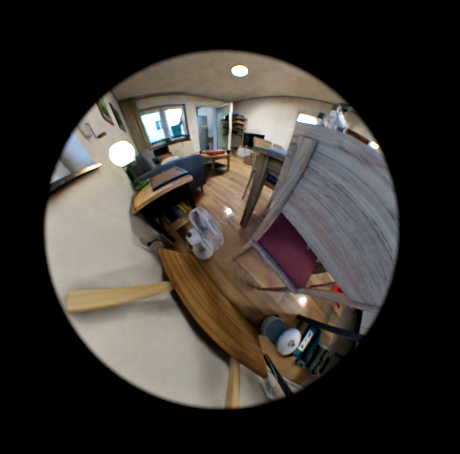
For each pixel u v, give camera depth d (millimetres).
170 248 773
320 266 316
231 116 1410
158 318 165
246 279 638
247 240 833
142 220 524
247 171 1819
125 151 199
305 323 292
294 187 98
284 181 102
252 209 675
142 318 116
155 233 675
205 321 224
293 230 367
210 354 151
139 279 221
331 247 68
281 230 367
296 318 377
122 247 216
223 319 303
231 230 894
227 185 1377
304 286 218
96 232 109
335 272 65
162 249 380
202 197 1189
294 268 266
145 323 111
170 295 335
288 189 105
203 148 3457
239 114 1558
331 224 61
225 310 392
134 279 196
